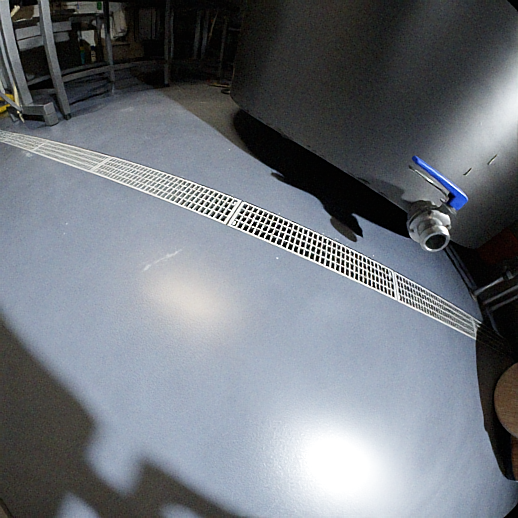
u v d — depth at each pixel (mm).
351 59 257
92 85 1175
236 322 312
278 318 331
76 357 213
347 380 286
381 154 354
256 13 331
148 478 149
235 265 375
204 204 457
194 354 268
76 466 124
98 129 607
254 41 393
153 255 346
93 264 304
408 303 422
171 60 1031
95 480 122
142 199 422
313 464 197
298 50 312
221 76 1800
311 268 412
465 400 275
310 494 166
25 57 655
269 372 275
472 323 442
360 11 176
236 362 275
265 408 242
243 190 517
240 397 245
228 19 1173
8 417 115
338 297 384
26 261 261
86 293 272
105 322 257
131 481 139
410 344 350
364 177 415
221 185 510
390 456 205
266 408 242
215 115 865
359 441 223
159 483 148
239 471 181
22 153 443
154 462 165
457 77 159
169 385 233
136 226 375
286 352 299
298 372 283
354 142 374
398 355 329
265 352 293
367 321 364
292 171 646
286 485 174
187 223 408
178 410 216
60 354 206
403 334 362
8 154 426
